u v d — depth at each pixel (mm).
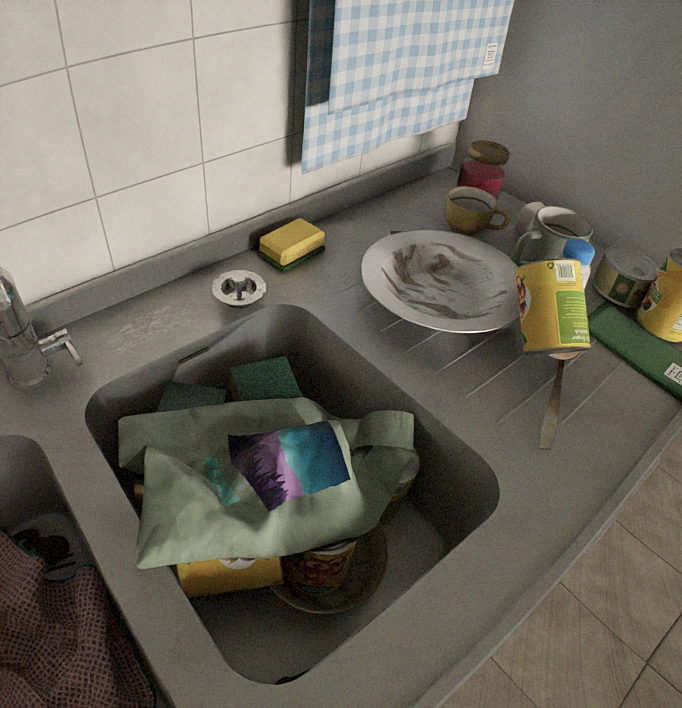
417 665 390
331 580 543
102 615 529
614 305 692
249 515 473
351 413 695
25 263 600
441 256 731
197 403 626
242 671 528
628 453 521
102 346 642
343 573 553
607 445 529
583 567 1306
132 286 696
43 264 614
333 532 496
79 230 616
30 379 590
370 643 403
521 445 534
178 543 441
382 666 391
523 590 427
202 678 386
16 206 553
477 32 694
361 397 660
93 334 658
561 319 551
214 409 601
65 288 652
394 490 554
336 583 558
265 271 749
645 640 1176
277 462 506
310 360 730
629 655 1153
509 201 887
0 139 500
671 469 1506
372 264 695
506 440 539
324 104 673
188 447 559
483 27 694
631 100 676
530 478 506
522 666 1142
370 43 597
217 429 585
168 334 657
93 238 634
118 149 585
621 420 552
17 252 585
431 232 746
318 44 610
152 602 428
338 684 382
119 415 639
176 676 387
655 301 626
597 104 714
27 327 555
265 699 375
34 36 458
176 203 676
